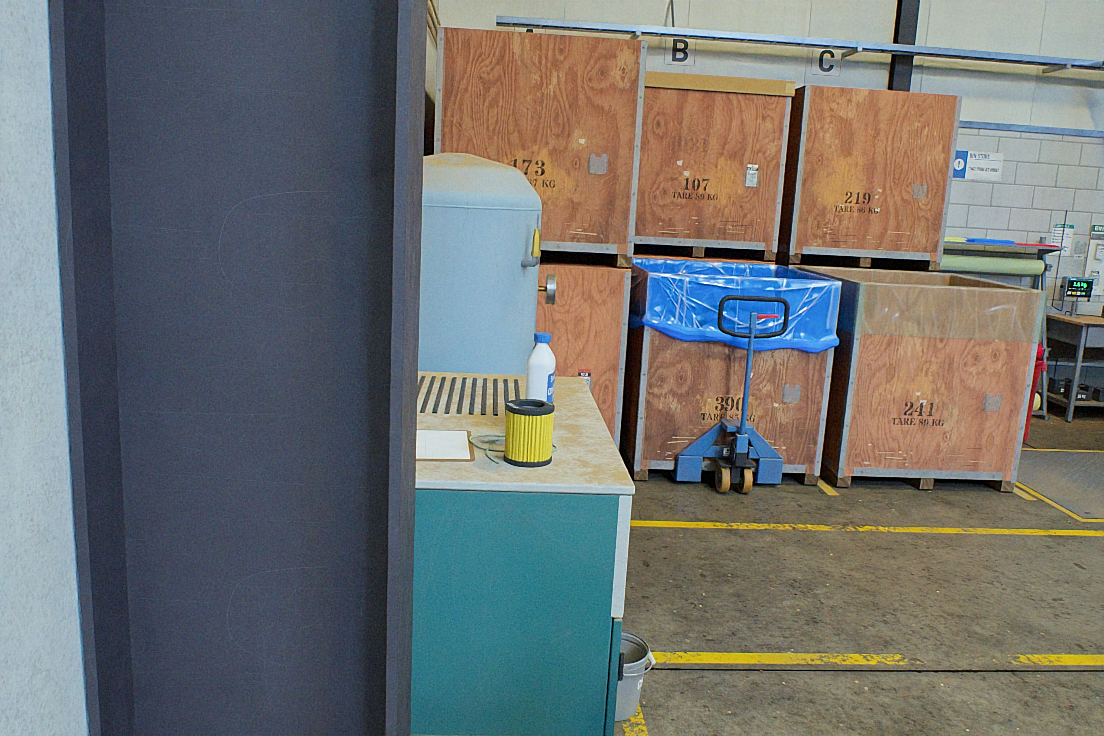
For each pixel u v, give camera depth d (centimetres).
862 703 322.6
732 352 550.6
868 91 654.0
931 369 557.9
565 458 185.4
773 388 557.0
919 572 443.5
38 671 109.0
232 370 125.8
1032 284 827.3
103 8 115.1
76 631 119.3
